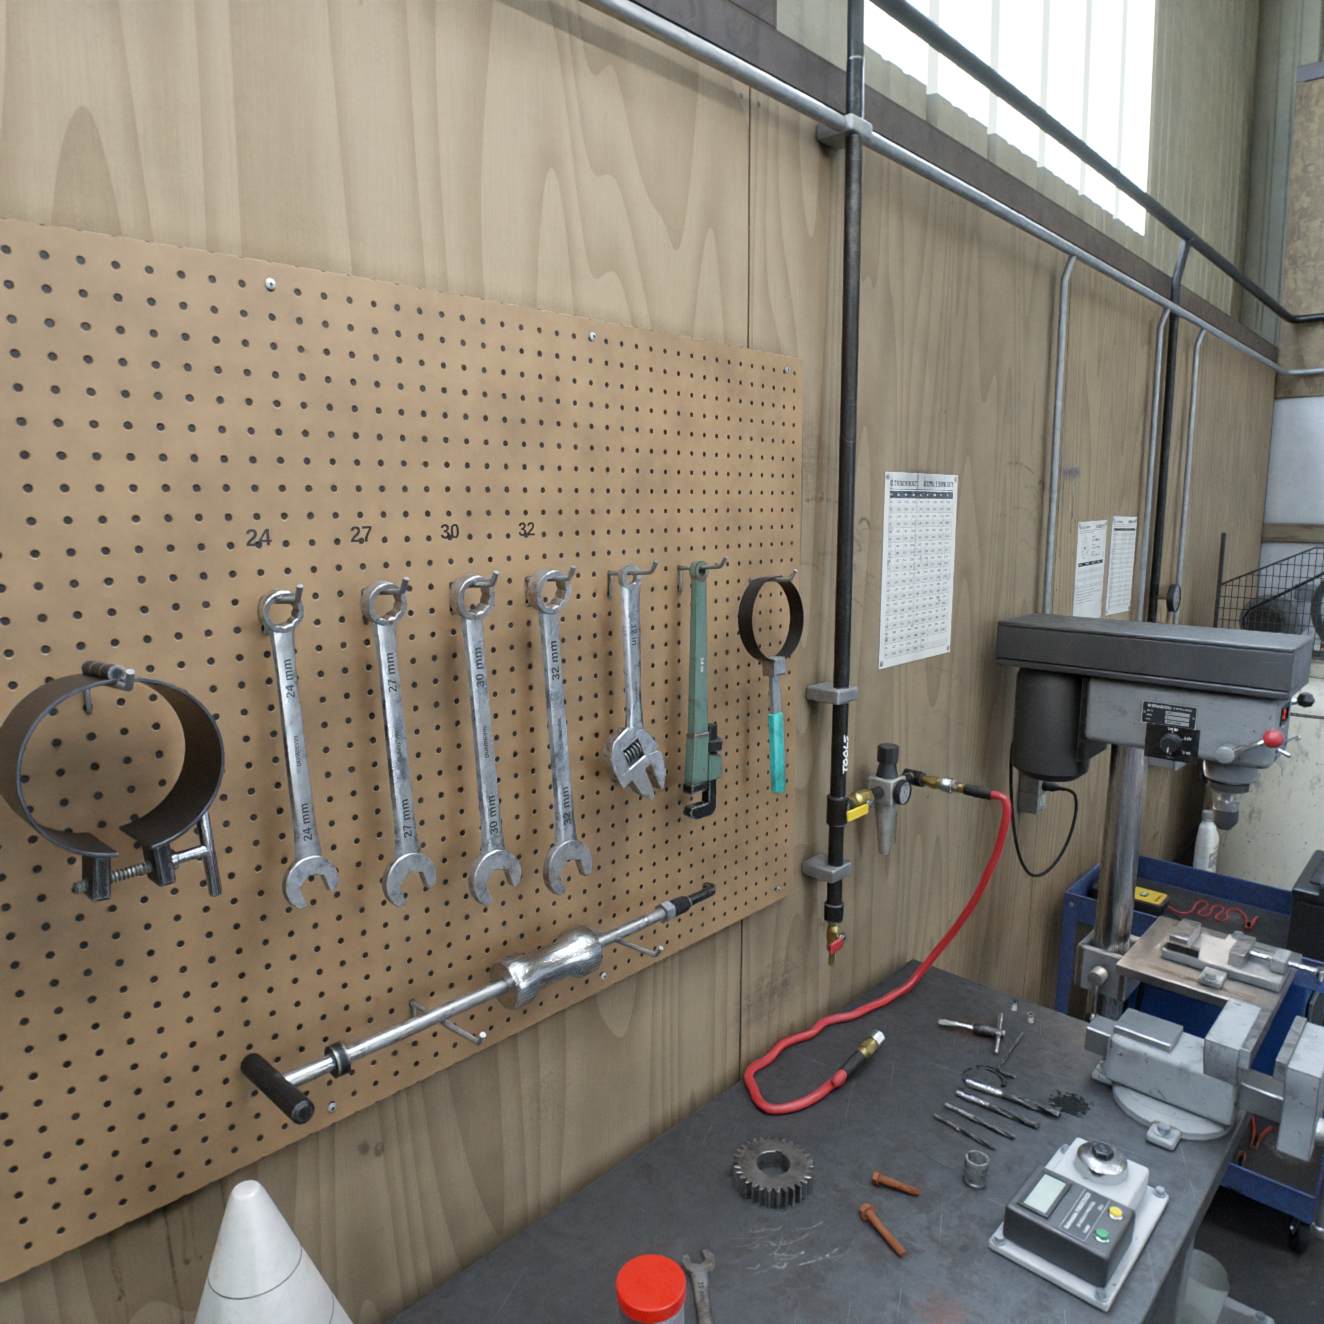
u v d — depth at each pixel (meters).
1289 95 3.803
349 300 0.849
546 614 1.013
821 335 1.431
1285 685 1.565
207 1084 0.835
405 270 0.914
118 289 0.710
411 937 0.981
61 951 0.735
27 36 0.663
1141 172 2.941
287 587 0.840
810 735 1.537
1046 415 2.094
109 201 0.719
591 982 1.190
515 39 0.972
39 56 0.670
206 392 0.768
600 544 1.113
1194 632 1.746
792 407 1.356
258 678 0.830
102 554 0.725
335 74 0.837
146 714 0.764
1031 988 2.468
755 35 1.244
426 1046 1.011
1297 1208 2.092
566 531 1.072
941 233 1.663
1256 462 3.719
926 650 1.795
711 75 1.191
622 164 1.101
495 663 1.021
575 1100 1.230
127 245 0.710
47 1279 0.772
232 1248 0.690
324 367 0.840
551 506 1.052
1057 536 2.222
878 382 1.564
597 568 1.114
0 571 0.676
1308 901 2.049
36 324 0.673
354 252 0.873
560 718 1.032
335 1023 0.926
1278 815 3.013
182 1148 0.824
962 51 1.526
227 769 0.819
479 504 0.981
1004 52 2.176
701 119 1.188
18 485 0.678
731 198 1.247
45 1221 0.744
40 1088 0.732
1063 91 2.442
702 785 1.224
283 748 0.855
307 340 0.826
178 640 0.776
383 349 0.880
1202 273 3.553
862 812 1.524
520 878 0.998
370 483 0.888
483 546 0.991
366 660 0.907
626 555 1.147
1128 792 1.846
